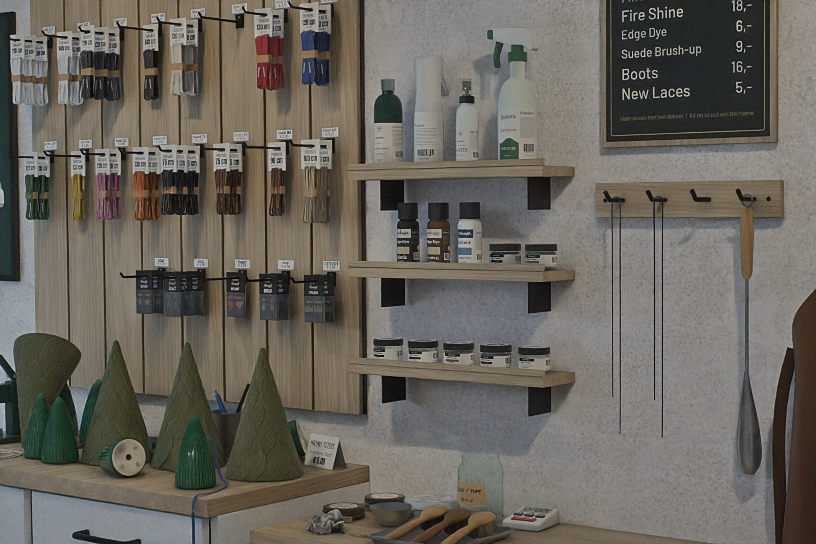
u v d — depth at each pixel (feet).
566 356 9.025
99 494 9.352
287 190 10.197
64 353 10.985
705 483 8.514
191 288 10.525
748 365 8.168
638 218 8.701
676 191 8.477
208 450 9.174
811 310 7.928
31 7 11.693
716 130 8.330
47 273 11.702
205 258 10.680
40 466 9.984
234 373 10.557
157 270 10.862
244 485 9.253
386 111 9.437
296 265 10.175
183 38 10.450
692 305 8.519
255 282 10.404
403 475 9.792
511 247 8.961
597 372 8.903
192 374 9.906
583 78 8.880
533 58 9.079
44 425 10.281
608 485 8.888
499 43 8.969
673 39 8.463
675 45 8.457
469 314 9.432
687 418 8.565
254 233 10.392
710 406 8.477
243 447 9.430
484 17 9.277
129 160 11.104
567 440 9.044
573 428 9.016
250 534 8.919
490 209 9.308
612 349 8.672
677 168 8.540
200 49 10.629
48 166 11.514
